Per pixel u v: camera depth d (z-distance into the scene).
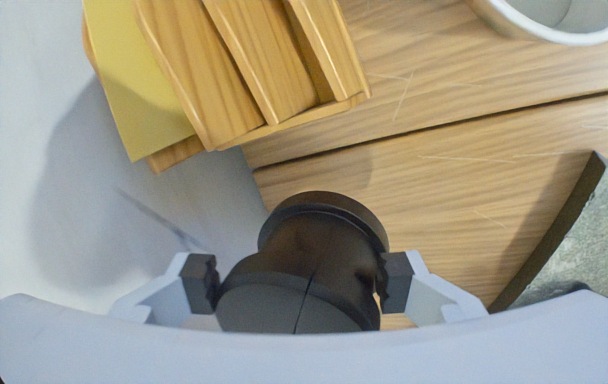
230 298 0.100
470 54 0.173
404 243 0.249
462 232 0.223
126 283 0.199
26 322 0.055
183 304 0.101
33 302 0.064
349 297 0.091
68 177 0.174
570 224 0.157
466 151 0.199
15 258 0.130
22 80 0.143
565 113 0.156
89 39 0.142
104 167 0.200
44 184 0.157
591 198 0.142
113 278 0.191
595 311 0.059
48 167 0.161
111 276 0.190
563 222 0.168
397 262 0.107
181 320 0.100
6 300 0.059
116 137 0.211
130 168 0.219
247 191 0.327
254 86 0.169
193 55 0.173
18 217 0.137
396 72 0.199
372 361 0.059
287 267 0.094
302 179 0.267
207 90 0.180
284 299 0.093
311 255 0.100
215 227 0.284
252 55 0.166
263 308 0.097
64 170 0.172
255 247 0.323
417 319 0.100
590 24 0.085
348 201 0.133
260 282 0.092
